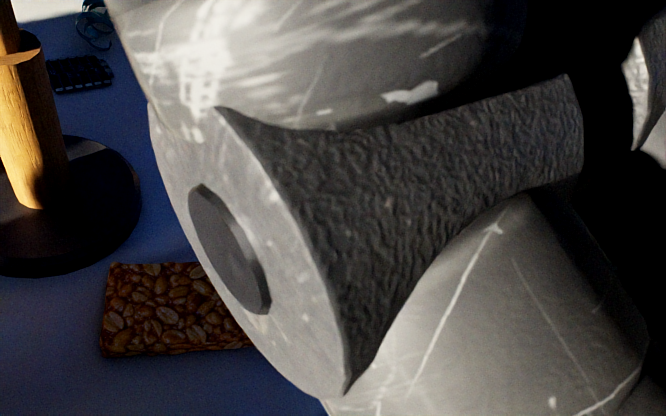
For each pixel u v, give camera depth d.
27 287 0.214
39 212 0.225
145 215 0.255
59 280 0.220
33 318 0.206
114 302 0.205
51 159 0.208
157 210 0.260
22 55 0.171
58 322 0.208
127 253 0.238
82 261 0.222
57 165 0.213
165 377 0.205
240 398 0.208
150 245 0.244
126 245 0.241
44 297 0.213
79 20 0.318
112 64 0.327
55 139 0.204
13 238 0.213
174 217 0.260
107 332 0.197
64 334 0.205
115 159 0.258
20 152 0.197
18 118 0.184
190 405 0.201
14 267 0.209
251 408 0.206
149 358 0.208
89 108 0.295
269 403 0.210
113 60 0.330
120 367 0.203
